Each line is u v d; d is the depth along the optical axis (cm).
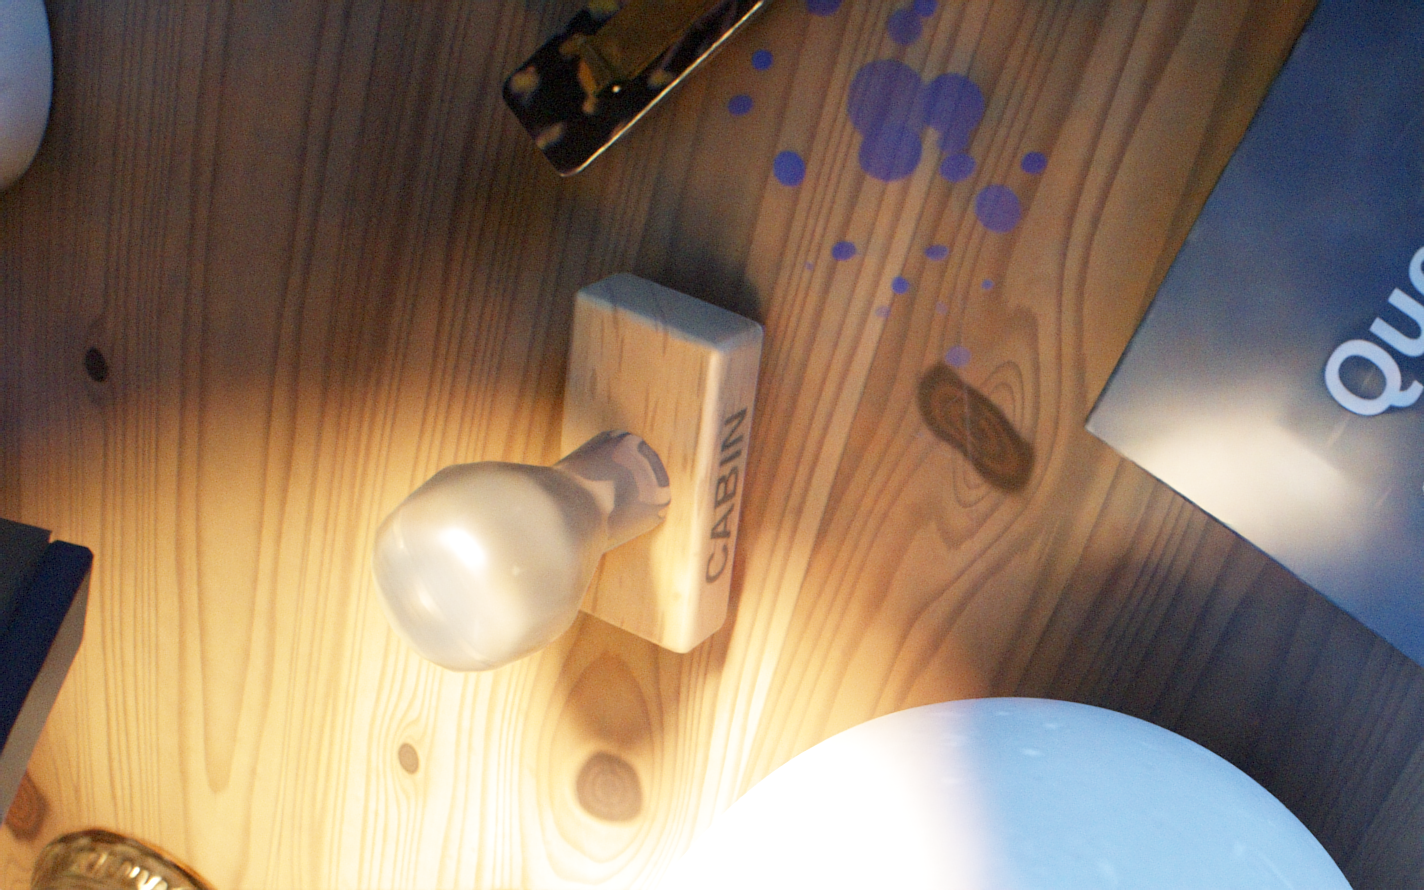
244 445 31.6
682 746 31.5
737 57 24.7
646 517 26.6
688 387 25.8
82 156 29.6
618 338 25.8
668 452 26.5
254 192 28.7
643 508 26.4
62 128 29.5
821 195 25.4
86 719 37.3
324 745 34.8
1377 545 23.5
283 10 26.8
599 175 26.4
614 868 33.6
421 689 33.1
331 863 36.6
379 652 33.0
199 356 31.0
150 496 33.2
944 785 22.7
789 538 28.5
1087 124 23.5
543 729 32.5
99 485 33.6
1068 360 25.4
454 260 28.1
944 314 25.7
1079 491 26.4
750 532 28.7
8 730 6.7
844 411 27.0
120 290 30.9
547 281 27.7
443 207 27.6
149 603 34.7
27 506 34.7
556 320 28.0
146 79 28.3
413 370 29.4
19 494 34.6
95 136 29.3
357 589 32.4
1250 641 26.6
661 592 27.9
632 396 26.2
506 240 27.5
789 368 27.0
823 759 24.2
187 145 28.7
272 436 31.3
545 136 24.6
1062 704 25.3
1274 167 21.4
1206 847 23.0
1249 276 22.2
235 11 27.1
